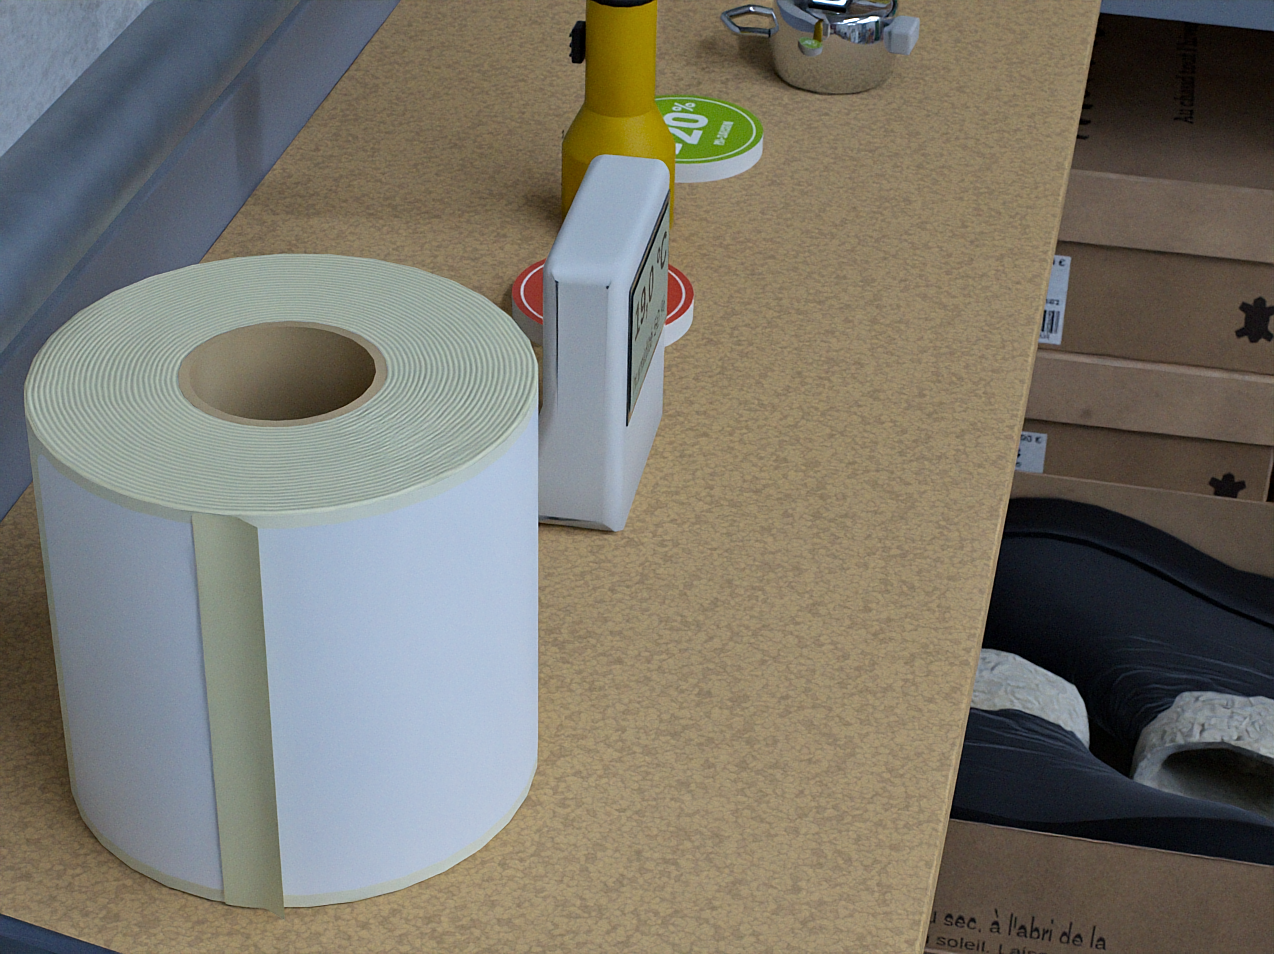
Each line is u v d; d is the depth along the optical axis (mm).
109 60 483
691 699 646
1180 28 1705
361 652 546
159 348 577
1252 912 1216
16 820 602
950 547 704
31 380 564
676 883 589
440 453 543
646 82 819
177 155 801
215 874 576
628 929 576
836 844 602
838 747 631
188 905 580
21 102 812
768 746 631
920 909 584
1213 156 1545
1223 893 1214
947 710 644
